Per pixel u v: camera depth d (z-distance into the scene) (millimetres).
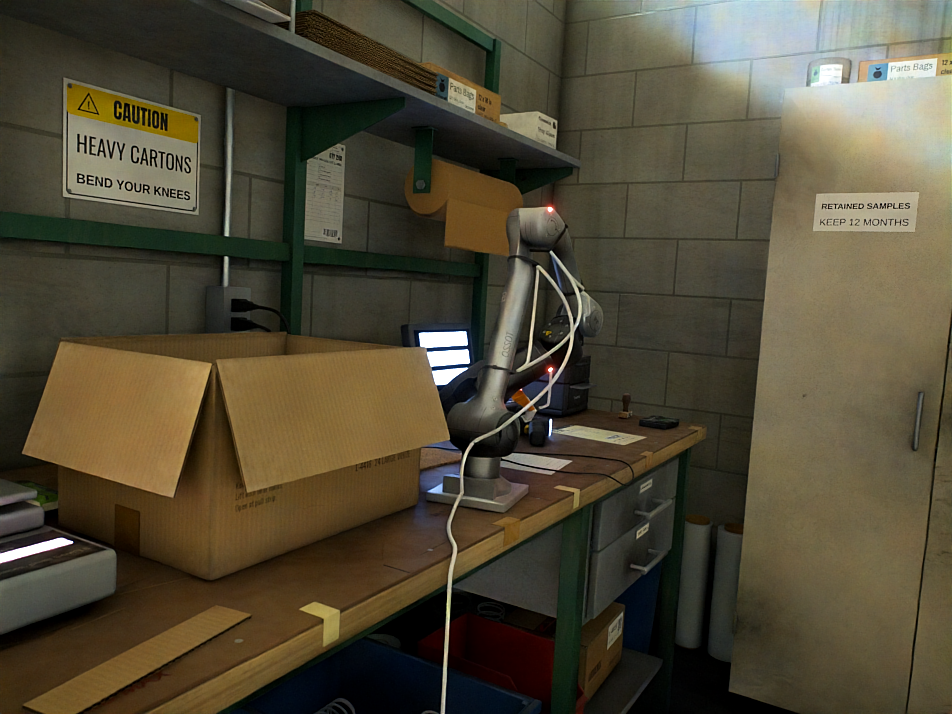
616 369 2824
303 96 1551
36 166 1244
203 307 1559
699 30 2606
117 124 1356
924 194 1885
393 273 2099
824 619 2055
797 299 2050
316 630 750
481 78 2394
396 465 1112
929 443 1906
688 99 2637
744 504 2606
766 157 2513
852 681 2026
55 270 1288
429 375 1135
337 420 940
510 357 1223
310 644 744
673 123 2668
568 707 1459
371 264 1919
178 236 1422
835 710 2052
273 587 827
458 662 1686
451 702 1545
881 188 1933
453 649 1881
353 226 1936
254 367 851
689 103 2636
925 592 1927
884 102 1920
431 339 1939
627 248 2779
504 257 2635
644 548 1802
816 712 2078
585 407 2209
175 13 1096
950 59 1956
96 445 865
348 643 851
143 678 626
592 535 1538
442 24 2107
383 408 1021
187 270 1516
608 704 1860
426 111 1622
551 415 2098
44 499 1005
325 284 1867
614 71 2771
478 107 1800
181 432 804
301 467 867
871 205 1947
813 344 2035
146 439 827
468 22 2300
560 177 2243
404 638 2145
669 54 2663
